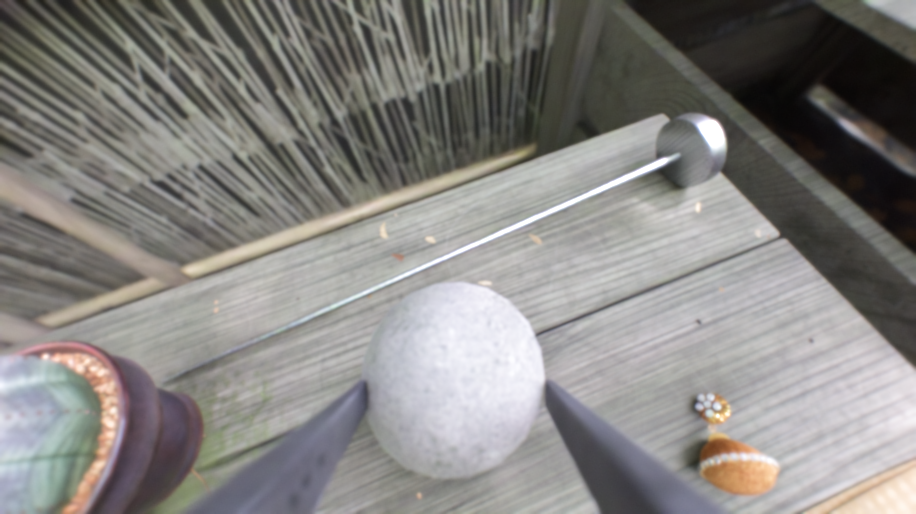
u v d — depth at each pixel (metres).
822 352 0.201
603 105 0.476
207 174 0.618
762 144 0.292
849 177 0.669
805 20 0.657
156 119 0.512
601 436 0.098
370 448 0.201
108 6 0.390
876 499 0.167
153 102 0.492
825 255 0.276
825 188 0.268
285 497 0.080
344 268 0.258
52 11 0.383
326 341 0.234
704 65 0.663
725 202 0.252
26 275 0.654
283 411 0.216
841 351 0.201
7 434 0.125
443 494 0.188
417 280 0.247
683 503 0.069
